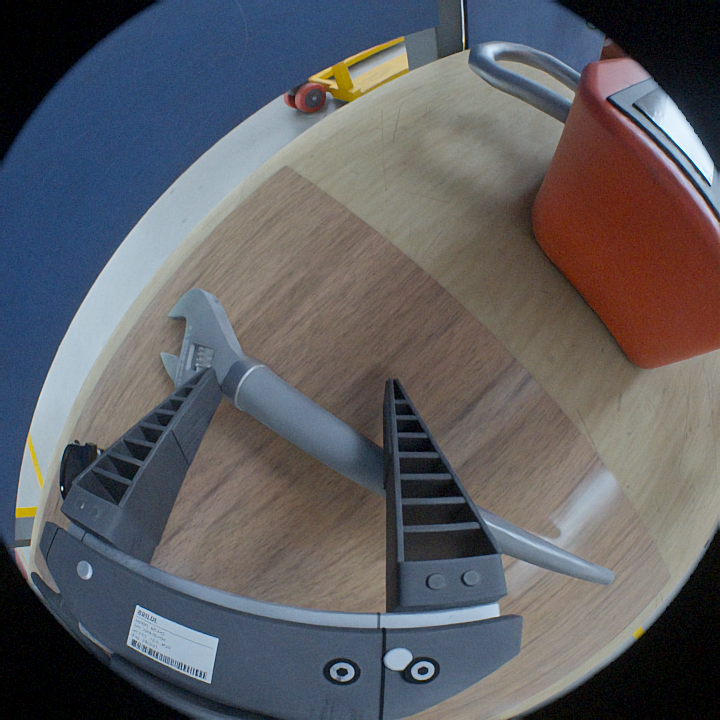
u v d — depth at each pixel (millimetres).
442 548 77
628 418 119
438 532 71
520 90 110
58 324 162
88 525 55
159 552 154
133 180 145
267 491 149
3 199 64
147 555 70
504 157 160
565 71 104
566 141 81
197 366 155
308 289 165
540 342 138
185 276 186
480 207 156
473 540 73
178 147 152
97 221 143
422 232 160
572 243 113
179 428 102
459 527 70
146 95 103
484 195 157
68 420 198
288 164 189
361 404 148
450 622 53
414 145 173
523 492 125
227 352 150
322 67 166
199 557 149
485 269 150
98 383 191
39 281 127
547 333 137
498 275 148
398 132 178
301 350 159
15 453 163
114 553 57
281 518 145
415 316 151
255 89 153
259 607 55
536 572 113
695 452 98
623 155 56
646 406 117
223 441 159
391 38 166
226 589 142
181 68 103
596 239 97
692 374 109
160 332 182
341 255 165
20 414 158
